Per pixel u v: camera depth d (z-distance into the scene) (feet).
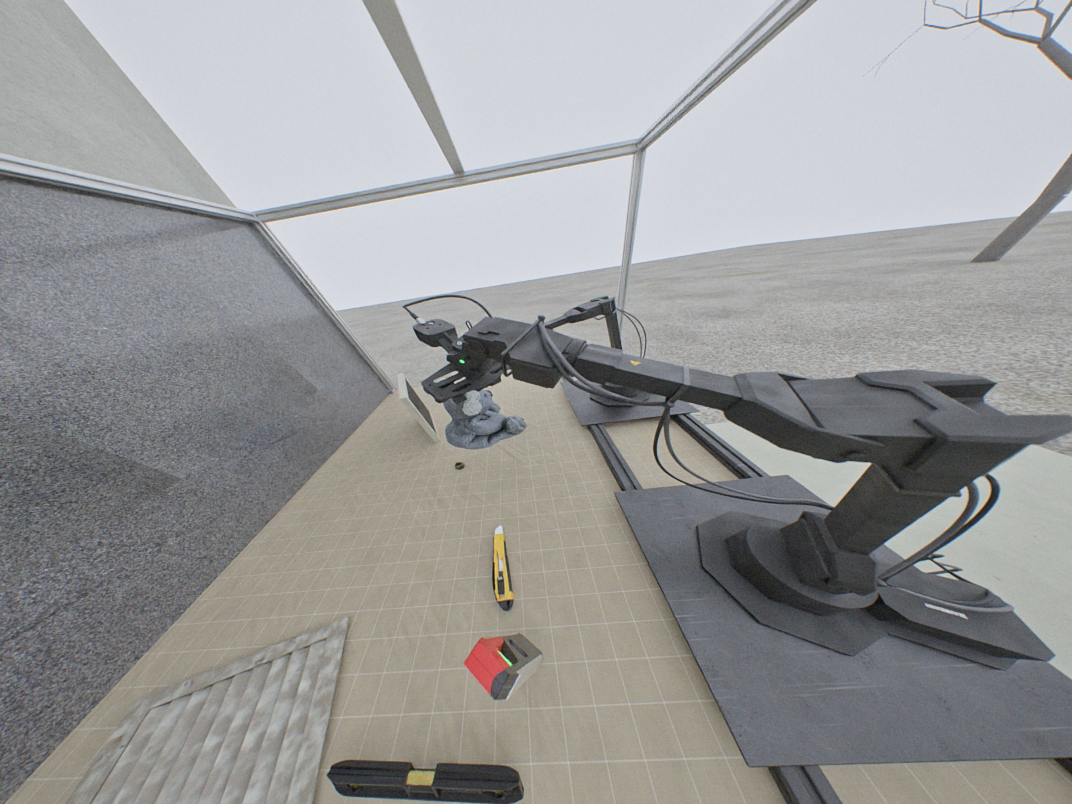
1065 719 0.772
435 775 0.862
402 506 2.062
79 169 1.623
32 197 1.352
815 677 0.912
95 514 1.332
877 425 0.465
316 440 2.728
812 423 0.482
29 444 1.201
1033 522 3.363
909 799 0.759
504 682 0.643
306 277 2.986
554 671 1.104
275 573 1.700
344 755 0.984
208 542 1.730
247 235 2.468
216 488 1.832
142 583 1.430
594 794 0.838
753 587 1.149
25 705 1.072
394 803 0.876
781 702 0.874
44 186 1.396
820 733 0.811
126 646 1.337
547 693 1.051
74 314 1.402
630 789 0.837
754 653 0.985
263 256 2.586
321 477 2.554
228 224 2.315
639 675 1.058
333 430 2.980
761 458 4.952
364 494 2.249
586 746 0.923
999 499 3.674
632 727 0.945
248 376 2.203
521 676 0.733
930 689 0.855
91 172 1.670
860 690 0.873
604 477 2.029
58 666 1.156
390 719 1.049
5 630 1.066
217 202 2.412
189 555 1.630
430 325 1.055
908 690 0.859
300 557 1.781
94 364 1.431
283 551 1.844
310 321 2.996
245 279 2.358
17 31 1.509
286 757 0.980
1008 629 0.855
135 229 1.711
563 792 0.849
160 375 1.678
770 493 1.570
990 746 0.752
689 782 0.833
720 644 1.020
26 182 1.344
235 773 0.959
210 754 1.018
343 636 1.290
